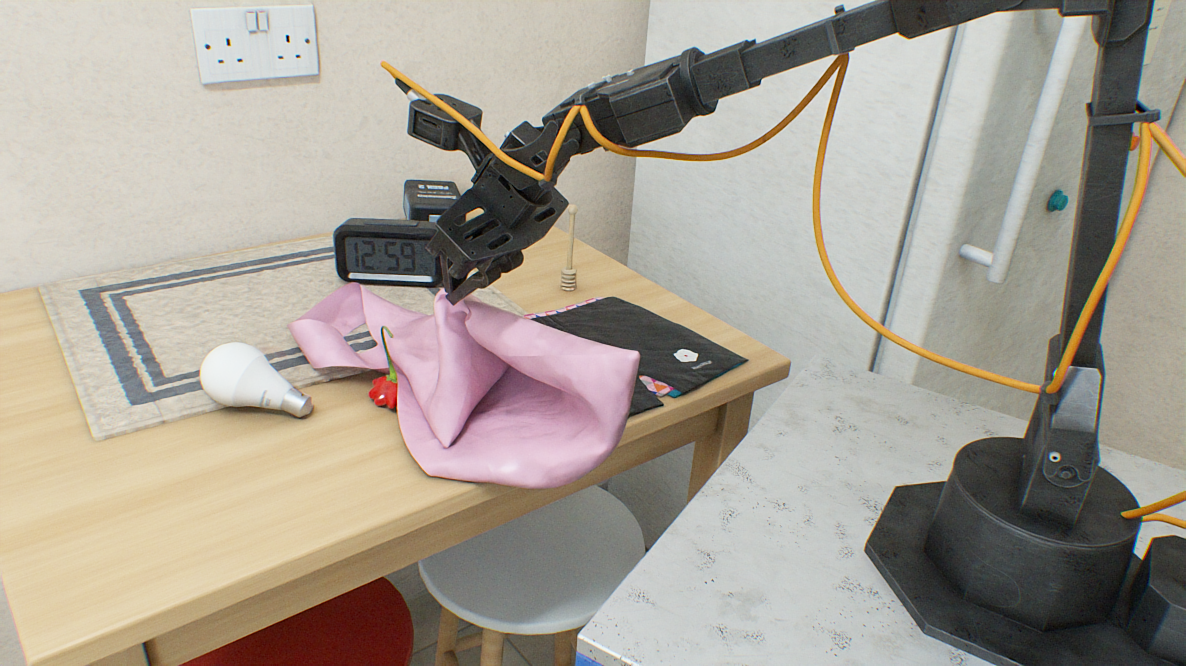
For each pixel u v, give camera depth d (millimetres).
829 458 803
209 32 1072
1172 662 607
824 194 1223
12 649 1252
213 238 1185
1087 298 564
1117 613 645
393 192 1321
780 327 1349
